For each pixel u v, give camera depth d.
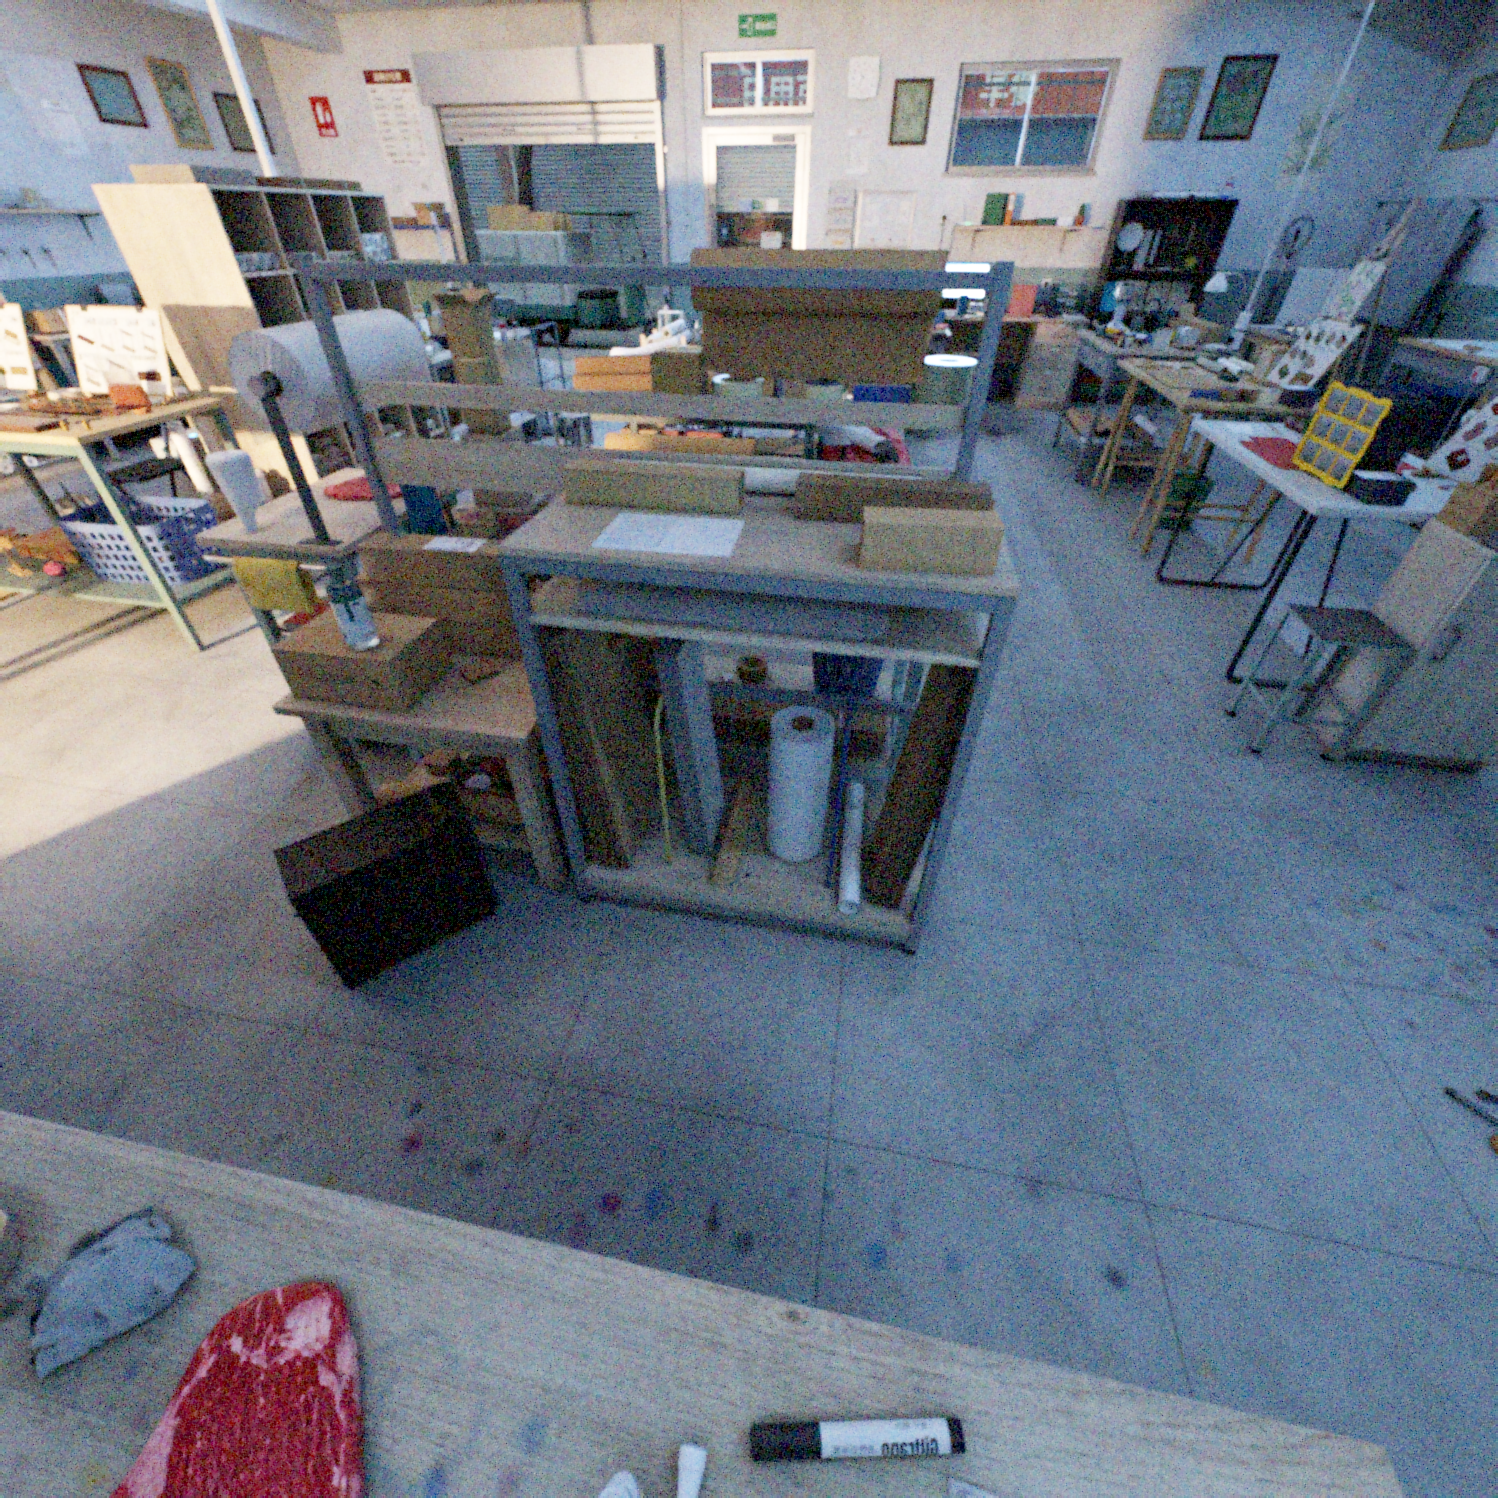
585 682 1.447
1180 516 3.210
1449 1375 1.073
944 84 5.744
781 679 2.320
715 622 1.243
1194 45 5.347
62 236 5.093
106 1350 0.456
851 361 1.441
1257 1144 1.340
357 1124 1.366
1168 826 2.042
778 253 1.294
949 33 5.557
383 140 6.730
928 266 1.253
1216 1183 1.286
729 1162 1.313
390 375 1.813
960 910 1.792
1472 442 2.246
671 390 1.468
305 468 3.309
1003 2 5.397
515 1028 1.528
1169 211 5.958
